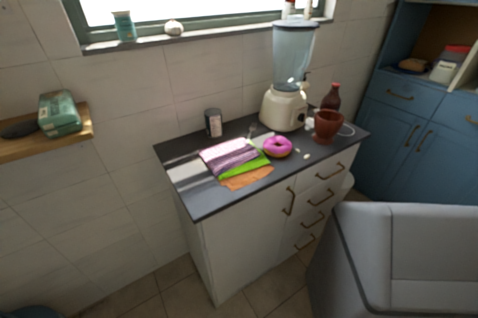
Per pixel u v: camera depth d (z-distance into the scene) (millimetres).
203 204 600
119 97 681
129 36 600
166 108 784
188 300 1168
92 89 631
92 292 1113
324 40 1006
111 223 936
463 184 1102
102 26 608
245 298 1170
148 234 1097
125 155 799
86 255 959
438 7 1206
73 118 472
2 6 451
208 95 845
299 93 827
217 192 633
